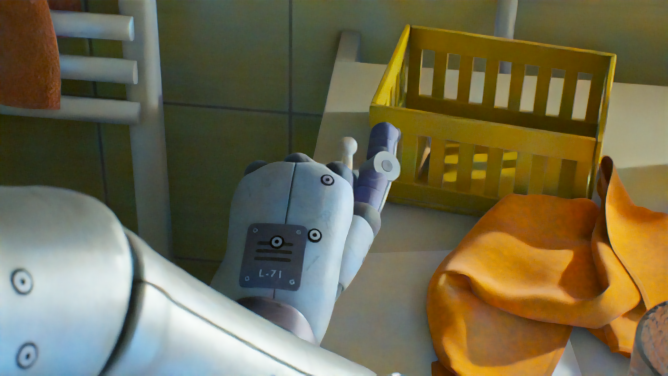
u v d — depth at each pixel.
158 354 0.404
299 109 1.228
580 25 1.136
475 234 0.882
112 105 1.125
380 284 0.869
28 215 0.371
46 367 0.360
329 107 1.056
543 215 0.897
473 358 0.799
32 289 0.354
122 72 1.097
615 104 1.068
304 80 1.208
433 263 0.889
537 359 0.809
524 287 0.839
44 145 1.293
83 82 1.240
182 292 0.423
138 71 1.109
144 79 1.113
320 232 0.677
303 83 1.210
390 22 1.159
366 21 1.161
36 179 1.321
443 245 0.906
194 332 0.422
